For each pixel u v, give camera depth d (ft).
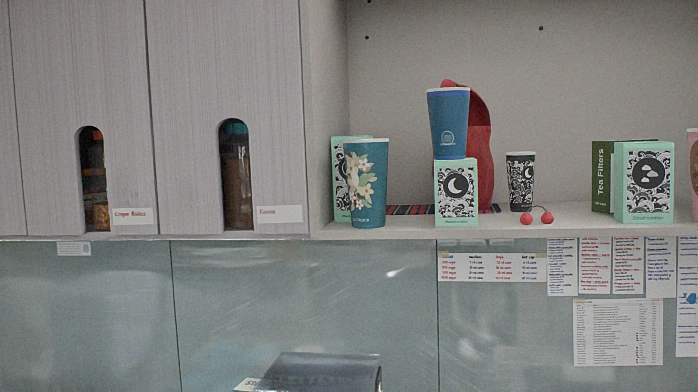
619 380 5.264
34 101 4.303
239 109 4.042
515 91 5.119
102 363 6.148
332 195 4.559
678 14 4.823
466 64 5.164
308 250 5.624
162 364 6.026
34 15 4.228
